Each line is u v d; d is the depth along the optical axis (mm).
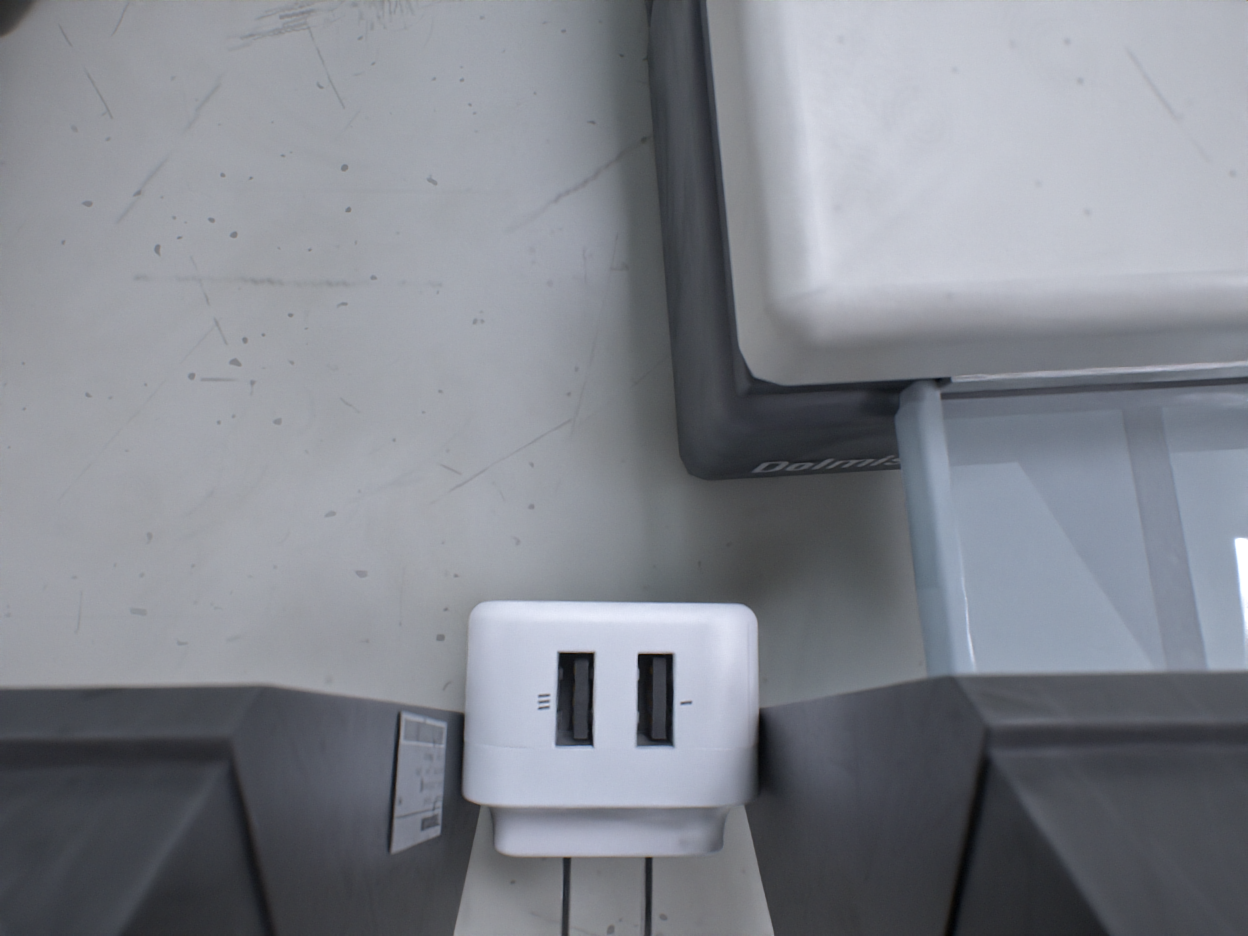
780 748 100
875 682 151
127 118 162
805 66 82
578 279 161
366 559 150
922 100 82
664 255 152
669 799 104
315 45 167
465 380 157
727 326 105
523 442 155
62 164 159
